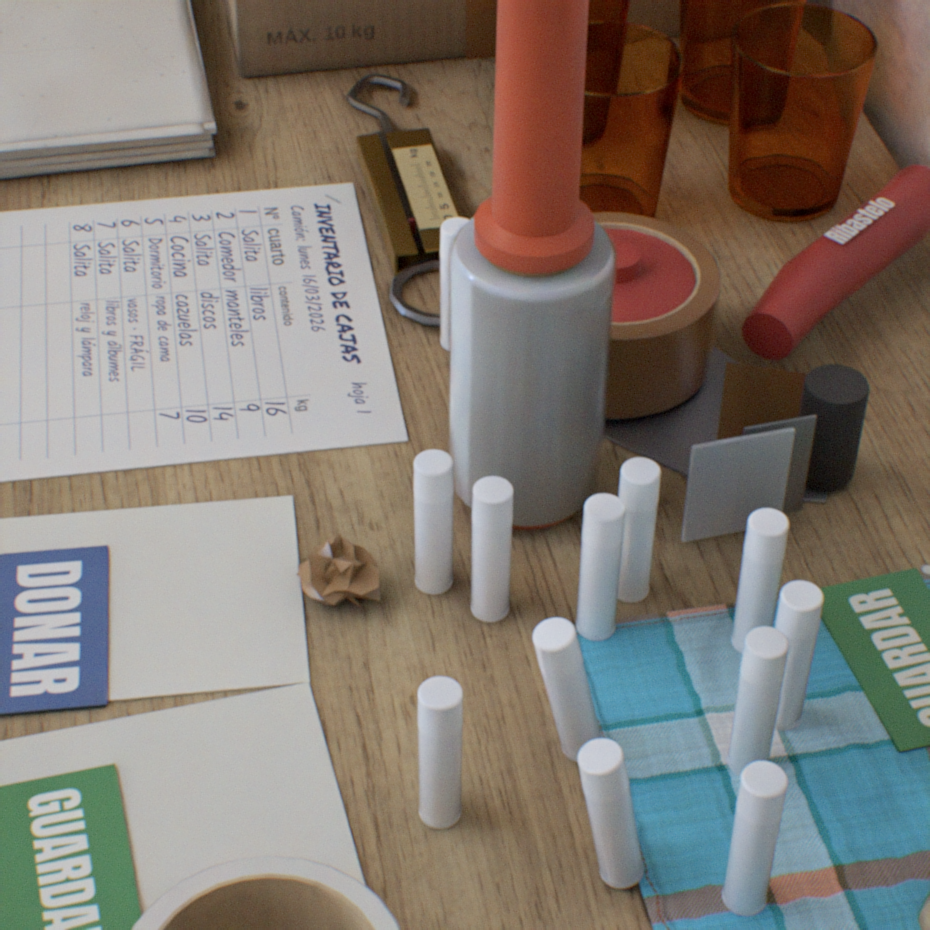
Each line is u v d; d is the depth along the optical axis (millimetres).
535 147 742
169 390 926
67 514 862
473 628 816
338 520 863
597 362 808
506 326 780
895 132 1125
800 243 1020
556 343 785
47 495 873
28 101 1075
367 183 1047
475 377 807
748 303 982
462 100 1120
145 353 946
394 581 835
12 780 753
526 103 730
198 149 1065
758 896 703
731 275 999
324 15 1116
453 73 1141
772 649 714
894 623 816
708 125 1103
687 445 899
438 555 815
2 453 892
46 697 782
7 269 995
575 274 779
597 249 791
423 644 809
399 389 929
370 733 773
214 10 1192
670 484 882
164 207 1036
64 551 843
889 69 1123
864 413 855
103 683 788
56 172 1060
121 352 946
